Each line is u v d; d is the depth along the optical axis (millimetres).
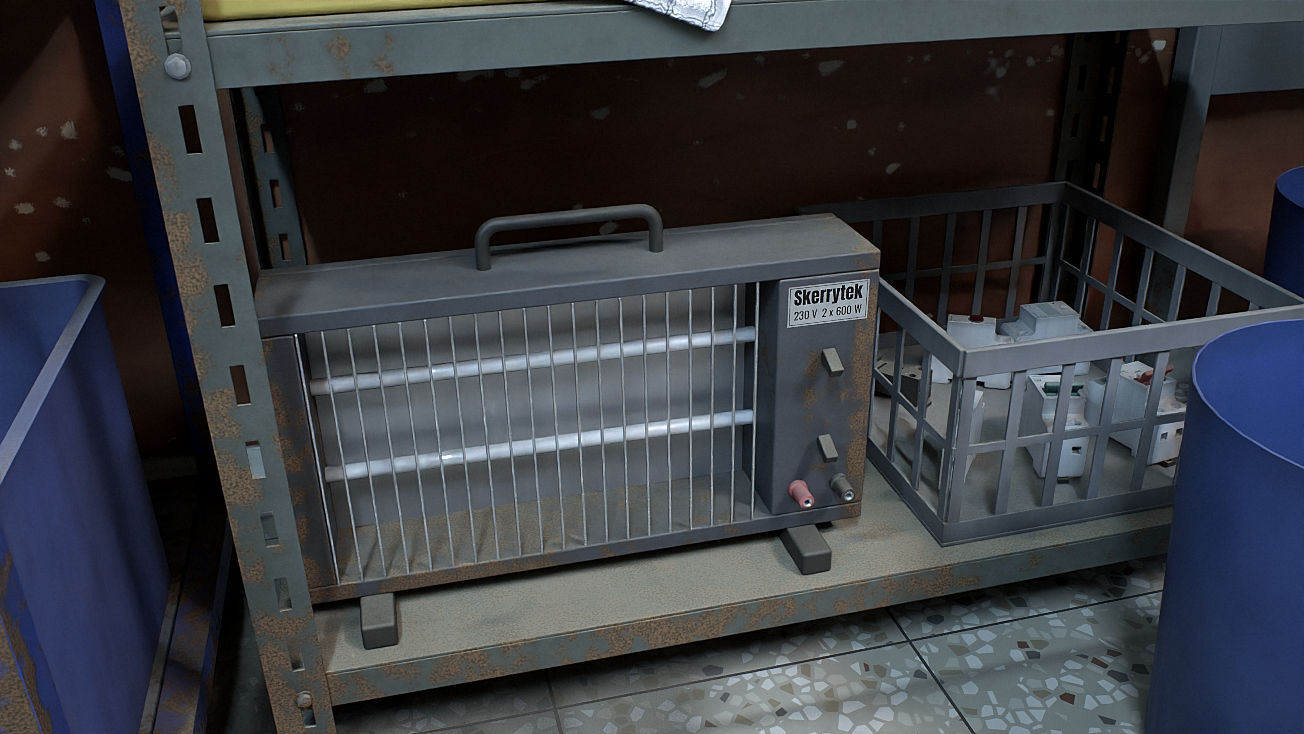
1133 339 817
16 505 582
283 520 686
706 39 628
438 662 764
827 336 789
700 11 614
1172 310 1007
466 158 1021
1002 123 1141
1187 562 711
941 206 1121
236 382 1056
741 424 855
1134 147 1192
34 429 625
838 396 813
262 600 706
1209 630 694
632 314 823
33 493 611
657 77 1032
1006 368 799
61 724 506
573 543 818
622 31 614
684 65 1034
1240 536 650
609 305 816
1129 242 1243
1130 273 1262
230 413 648
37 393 635
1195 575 701
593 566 848
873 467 970
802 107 1080
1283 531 621
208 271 610
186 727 770
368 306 698
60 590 634
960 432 817
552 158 1040
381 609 774
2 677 464
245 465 664
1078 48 1115
